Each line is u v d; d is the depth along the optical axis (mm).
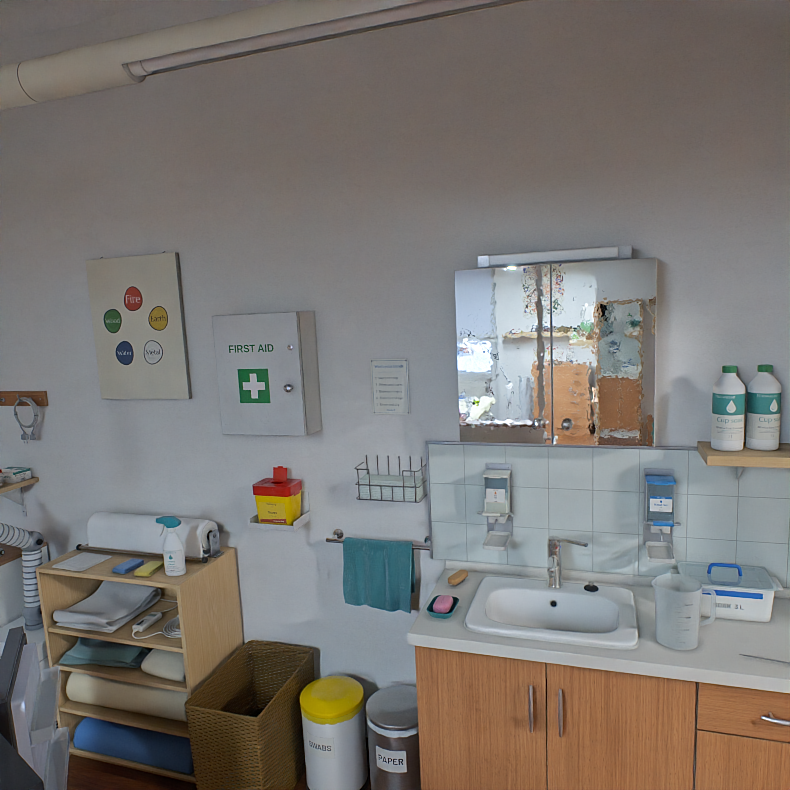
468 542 2300
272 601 2624
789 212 1833
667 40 1862
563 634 1800
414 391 2284
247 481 2571
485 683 1851
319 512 2487
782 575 1983
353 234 2264
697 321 1955
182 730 2404
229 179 2385
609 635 1782
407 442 2323
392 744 2173
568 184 2011
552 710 1798
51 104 2587
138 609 2613
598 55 1926
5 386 2911
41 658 2569
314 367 2355
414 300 2231
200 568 2418
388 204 2206
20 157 2679
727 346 1940
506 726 1851
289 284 2374
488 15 2007
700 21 1828
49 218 2681
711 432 1900
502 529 2248
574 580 2185
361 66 2160
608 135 1952
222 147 2373
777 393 1815
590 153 1977
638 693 1711
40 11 2506
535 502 2198
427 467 2302
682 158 1898
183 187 2452
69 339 2748
